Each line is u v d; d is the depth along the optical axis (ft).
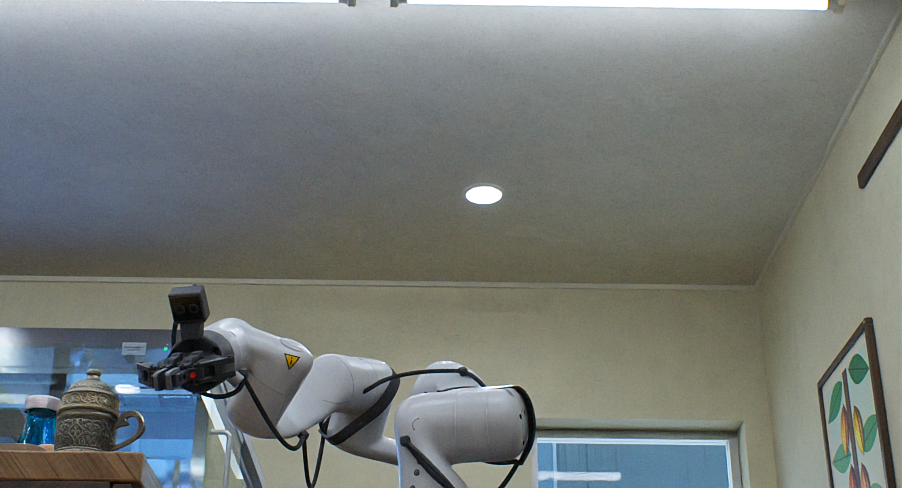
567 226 16.292
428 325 17.474
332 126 14.307
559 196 15.627
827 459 14.253
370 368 6.738
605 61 13.188
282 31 12.797
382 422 6.865
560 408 17.000
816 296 15.021
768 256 16.965
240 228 16.420
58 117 14.199
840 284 14.147
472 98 13.799
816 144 14.541
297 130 14.386
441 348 17.336
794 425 15.854
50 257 17.184
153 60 13.246
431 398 6.007
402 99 13.828
